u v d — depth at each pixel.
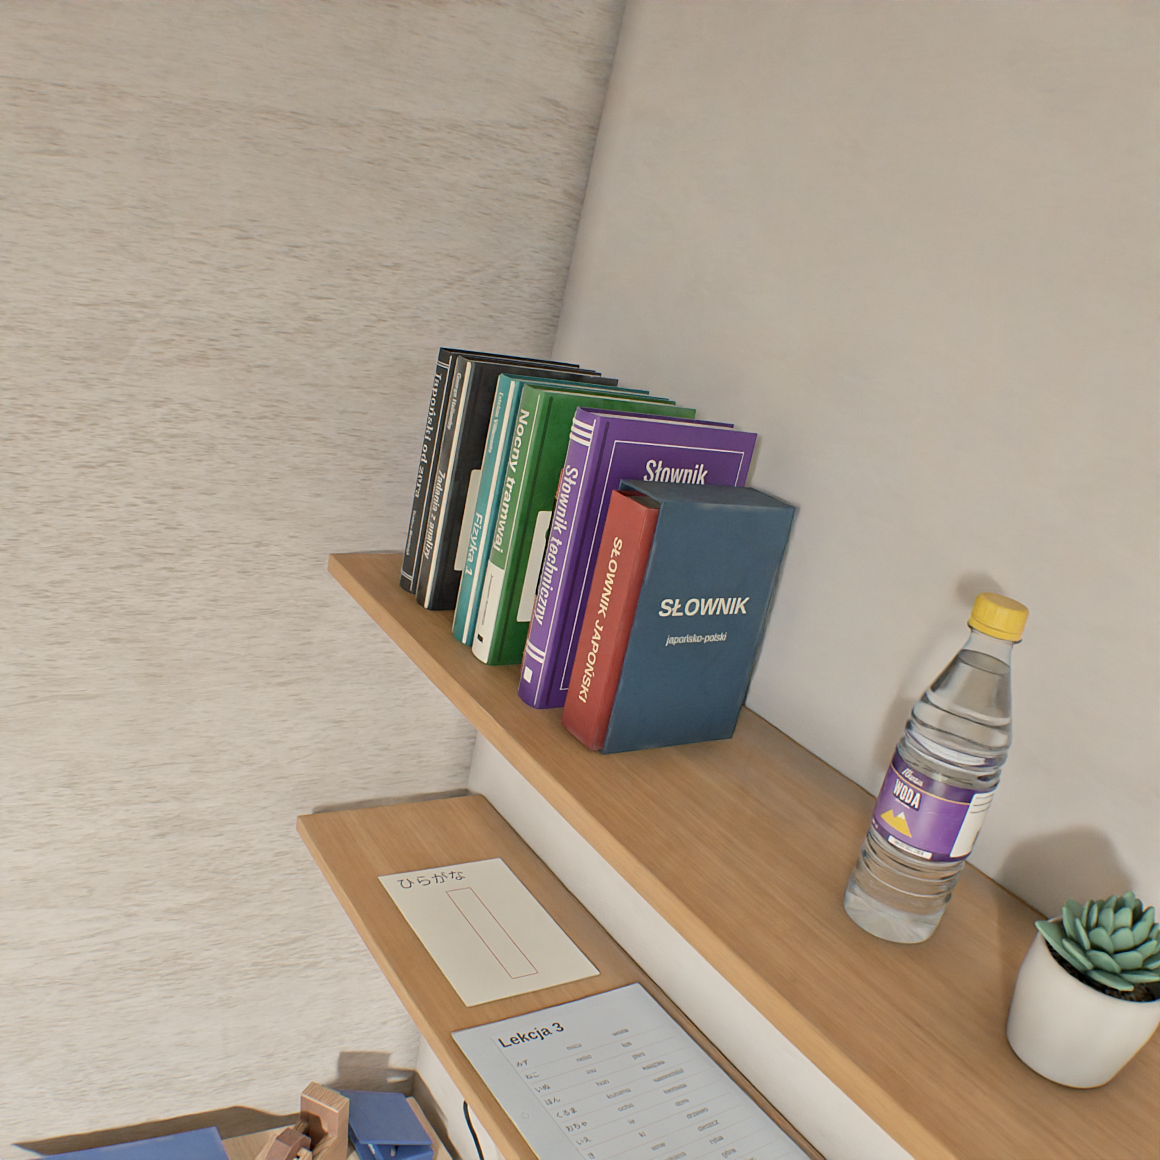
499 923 1.048
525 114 1.038
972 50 0.693
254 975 1.261
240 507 1.037
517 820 1.229
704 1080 0.878
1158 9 0.567
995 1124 0.454
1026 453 0.676
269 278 0.966
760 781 0.772
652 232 1.013
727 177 0.921
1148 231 0.591
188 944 1.191
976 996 0.556
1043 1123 0.458
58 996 1.117
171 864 1.140
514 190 1.066
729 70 0.914
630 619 0.735
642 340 1.028
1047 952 0.495
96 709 1.027
